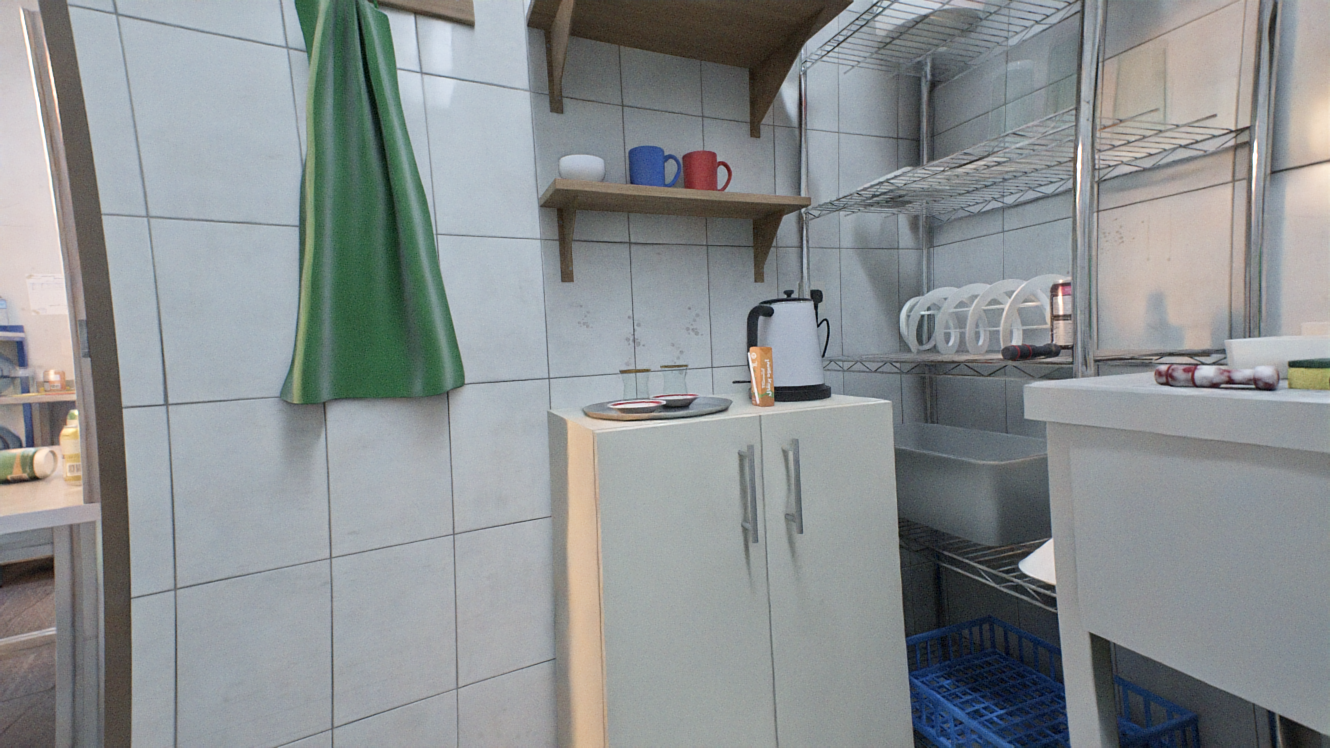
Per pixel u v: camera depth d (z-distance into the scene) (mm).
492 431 1219
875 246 1632
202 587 1041
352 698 1133
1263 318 1069
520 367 1239
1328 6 1025
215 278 1038
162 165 1012
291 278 1078
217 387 1041
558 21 1187
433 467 1175
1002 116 1483
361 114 1053
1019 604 1518
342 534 1117
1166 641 694
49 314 3346
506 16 1222
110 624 1003
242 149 1051
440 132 1172
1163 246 1206
